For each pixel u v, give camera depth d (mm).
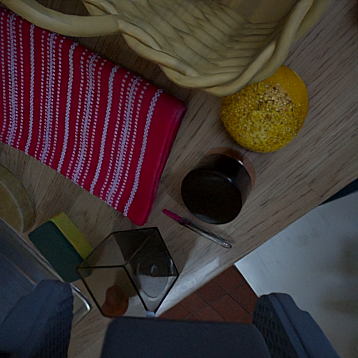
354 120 292
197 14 255
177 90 347
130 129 377
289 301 136
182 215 419
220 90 193
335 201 439
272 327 130
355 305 498
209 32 249
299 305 541
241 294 1730
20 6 170
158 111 342
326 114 299
